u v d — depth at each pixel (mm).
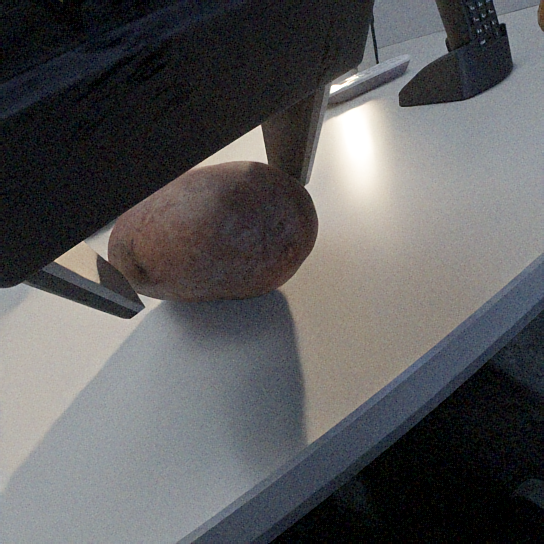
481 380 754
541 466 577
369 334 90
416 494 625
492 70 214
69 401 118
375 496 651
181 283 97
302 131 94
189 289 99
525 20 387
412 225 124
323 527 641
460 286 91
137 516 72
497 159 139
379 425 83
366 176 177
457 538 545
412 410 91
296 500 81
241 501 68
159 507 72
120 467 86
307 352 94
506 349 789
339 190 176
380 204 146
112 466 87
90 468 89
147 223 97
